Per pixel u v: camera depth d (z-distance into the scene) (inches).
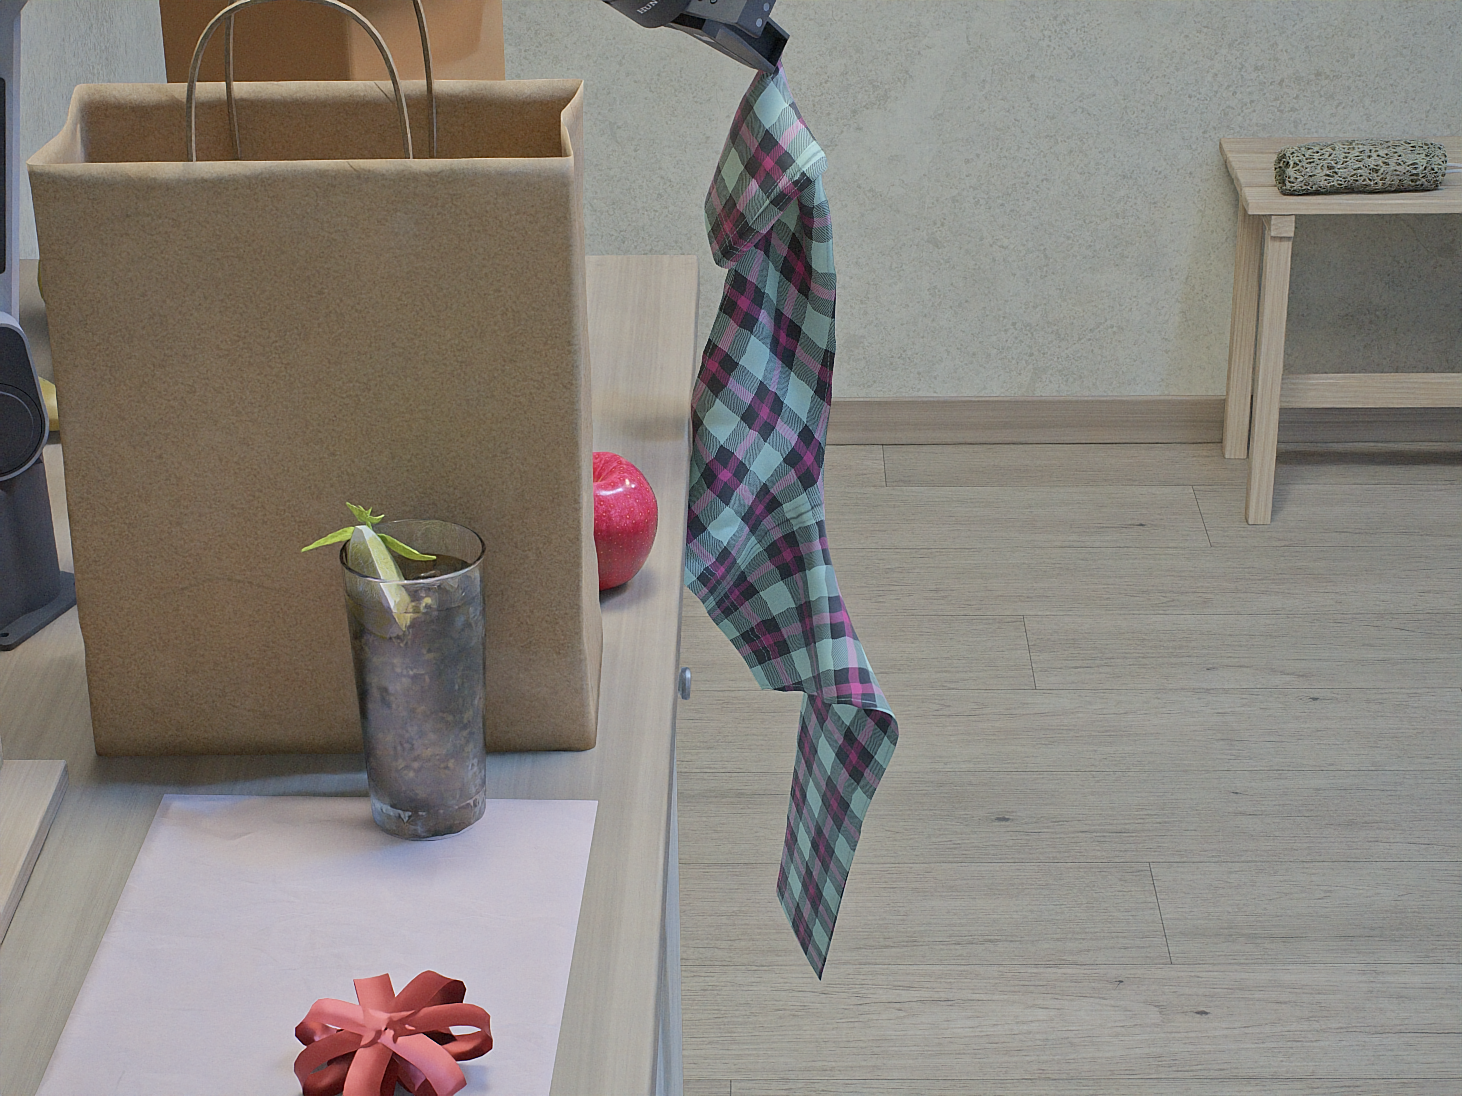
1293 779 128.29
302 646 58.78
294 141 59.36
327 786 58.56
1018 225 156.25
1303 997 113.33
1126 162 154.66
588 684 59.27
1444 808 125.96
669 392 76.74
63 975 52.62
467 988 52.11
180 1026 51.14
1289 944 116.64
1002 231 156.40
